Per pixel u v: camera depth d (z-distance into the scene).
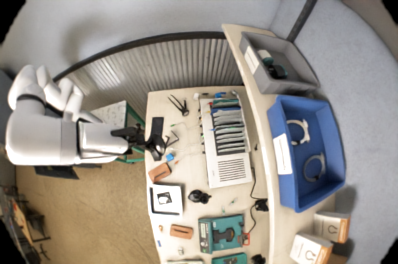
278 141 0.234
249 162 0.647
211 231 0.536
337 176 0.199
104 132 0.180
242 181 0.613
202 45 0.568
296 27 0.285
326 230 0.144
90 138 0.150
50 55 0.265
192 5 0.363
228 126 0.623
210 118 0.713
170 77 0.781
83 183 1.318
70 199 1.175
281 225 0.198
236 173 0.625
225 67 0.743
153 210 0.578
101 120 0.683
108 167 1.451
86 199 1.243
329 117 0.236
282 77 0.306
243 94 0.840
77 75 0.509
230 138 0.680
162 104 0.785
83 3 0.164
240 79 0.866
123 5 0.280
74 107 0.421
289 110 0.276
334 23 0.137
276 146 0.241
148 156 0.679
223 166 0.634
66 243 0.773
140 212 1.307
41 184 1.066
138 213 1.299
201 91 0.828
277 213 0.208
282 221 0.201
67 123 0.122
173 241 0.532
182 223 0.573
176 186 0.593
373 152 0.109
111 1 0.235
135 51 0.524
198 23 0.457
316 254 0.098
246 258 0.475
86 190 1.291
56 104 0.302
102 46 0.432
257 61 0.269
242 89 0.854
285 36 0.384
